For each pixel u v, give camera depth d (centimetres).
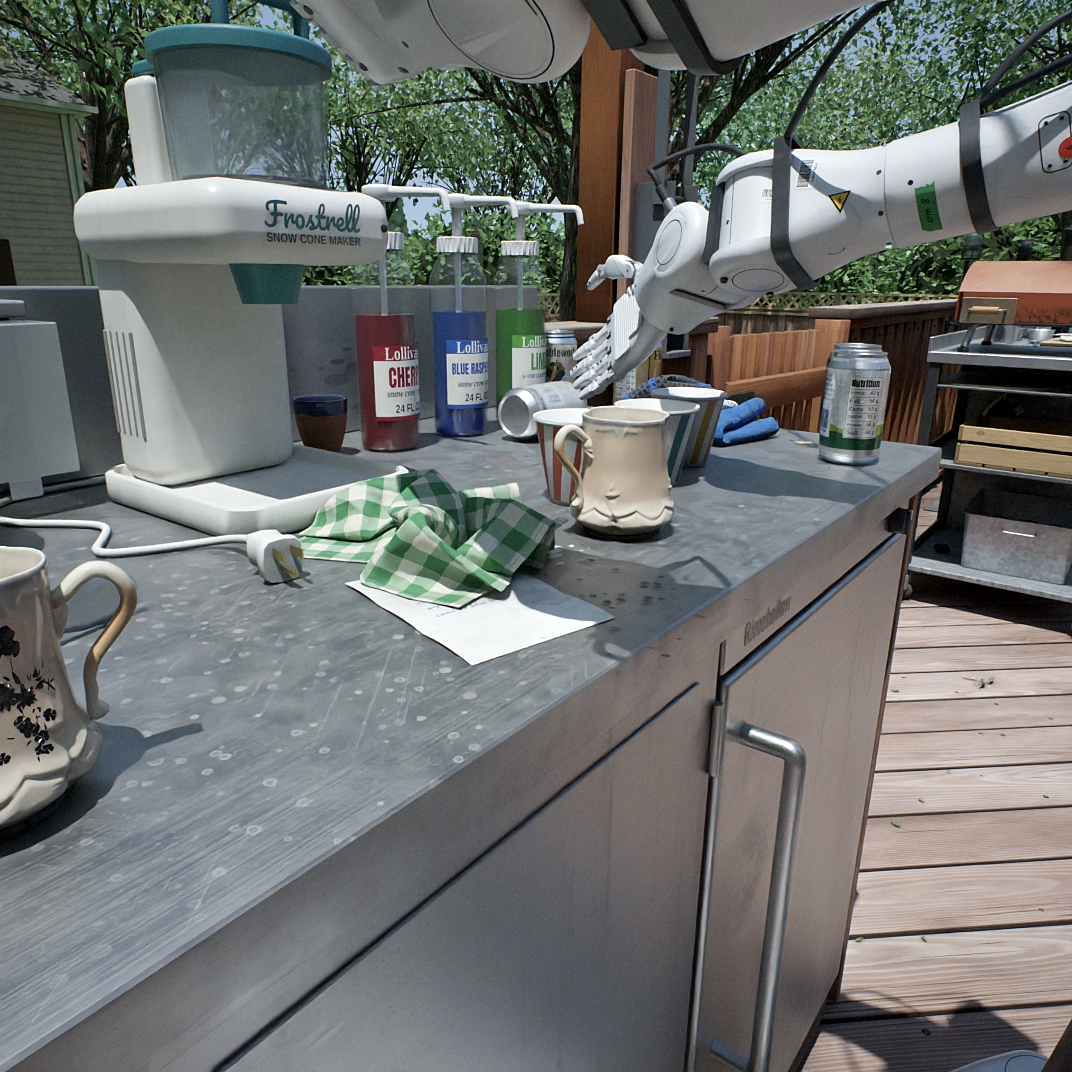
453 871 38.4
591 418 62.1
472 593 51.7
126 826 30.3
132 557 59.1
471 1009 41.6
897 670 241.2
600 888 50.9
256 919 26.9
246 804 31.6
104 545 61.7
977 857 162.9
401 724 37.4
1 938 25.1
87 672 32.2
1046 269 253.9
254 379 76.2
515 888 42.7
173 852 28.9
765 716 70.7
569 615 49.2
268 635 46.5
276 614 49.4
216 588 53.4
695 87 153.3
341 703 39.2
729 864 70.7
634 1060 61.4
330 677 41.7
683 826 60.2
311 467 81.3
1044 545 269.7
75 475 80.7
